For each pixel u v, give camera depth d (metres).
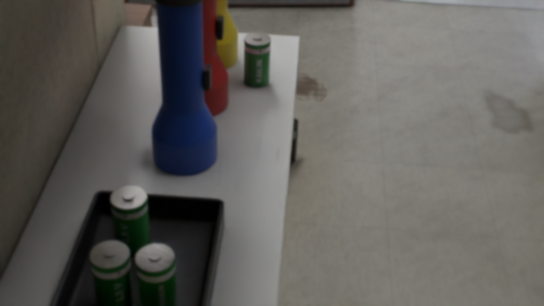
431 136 2.595
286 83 0.795
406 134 2.600
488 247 2.181
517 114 2.713
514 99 2.789
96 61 0.797
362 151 2.518
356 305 1.997
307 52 3.012
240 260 0.593
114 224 0.573
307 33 3.133
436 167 2.462
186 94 0.636
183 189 0.658
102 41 0.811
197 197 0.607
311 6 3.322
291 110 0.756
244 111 0.753
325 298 2.013
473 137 2.597
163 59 0.623
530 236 2.221
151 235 0.606
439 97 2.785
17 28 0.575
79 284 0.563
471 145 2.561
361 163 2.468
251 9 3.285
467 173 2.443
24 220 0.618
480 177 2.428
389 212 2.286
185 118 0.648
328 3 3.302
